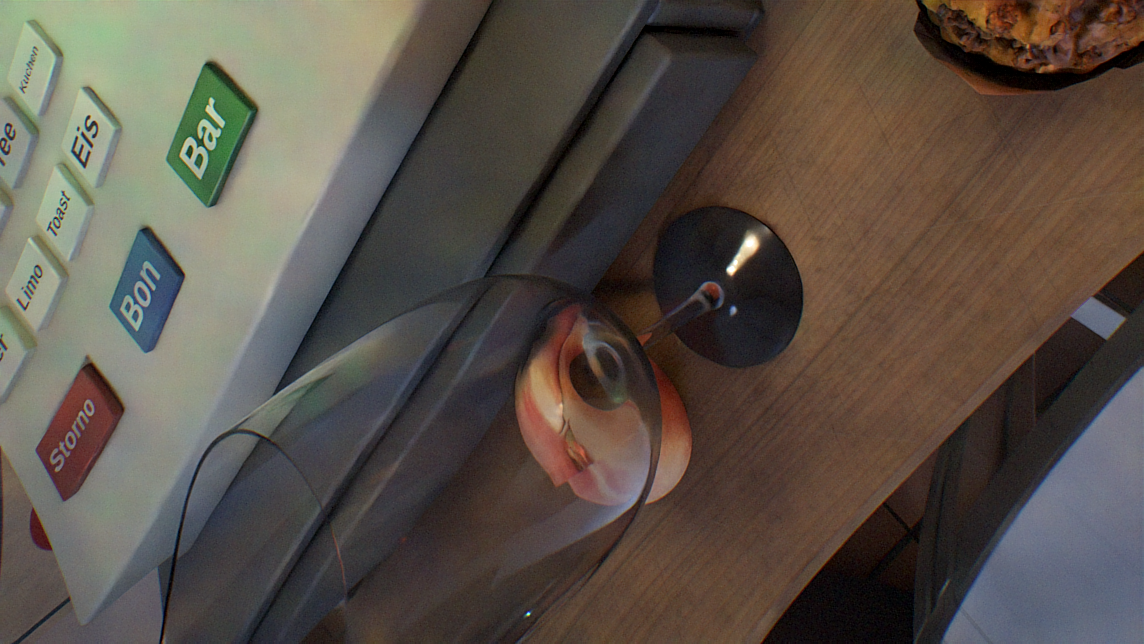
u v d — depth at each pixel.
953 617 0.327
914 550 1.071
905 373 0.274
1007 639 0.319
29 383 0.349
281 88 0.262
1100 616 0.304
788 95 0.308
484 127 0.261
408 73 0.250
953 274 0.267
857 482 0.281
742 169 0.318
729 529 0.310
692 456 0.322
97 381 0.324
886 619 1.020
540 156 0.246
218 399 0.293
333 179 0.257
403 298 0.280
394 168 0.280
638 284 0.344
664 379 0.318
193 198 0.288
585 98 0.239
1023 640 0.316
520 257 0.266
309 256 0.276
